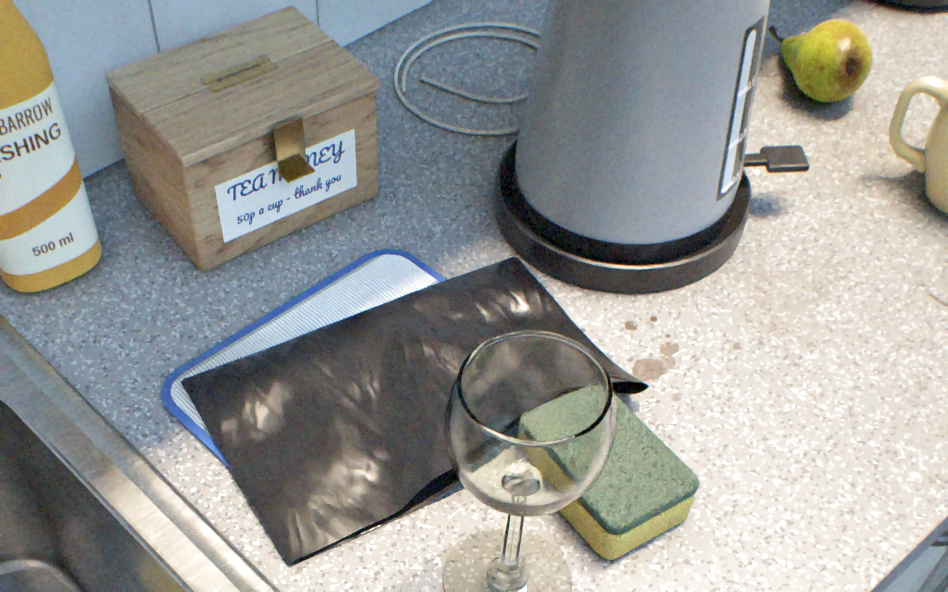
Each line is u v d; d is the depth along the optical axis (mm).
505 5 947
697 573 614
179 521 636
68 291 752
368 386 689
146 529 634
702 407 684
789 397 688
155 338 725
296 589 612
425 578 615
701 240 736
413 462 649
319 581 615
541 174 721
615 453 622
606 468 616
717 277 750
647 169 680
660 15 609
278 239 779
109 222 792
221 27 820
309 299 740
